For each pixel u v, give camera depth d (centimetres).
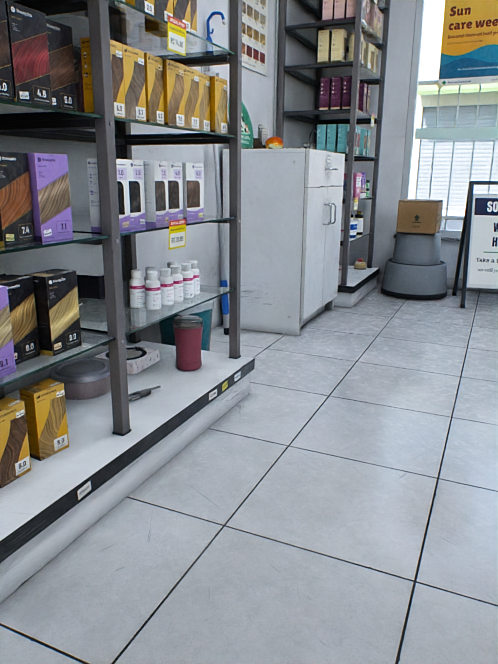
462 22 341.5
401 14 351.0
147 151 207.0
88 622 94.3
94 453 124.8
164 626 93.6
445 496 132.5
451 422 172.4
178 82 142.5
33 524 101.7
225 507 127.3
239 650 89.0
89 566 107.7
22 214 102.1
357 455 151.5
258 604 98.6
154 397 156.4
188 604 98.5
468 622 95.1
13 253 153.6
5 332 100.7
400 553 112.3
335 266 301.7
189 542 115.0
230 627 93.6
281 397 190.5
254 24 275.2
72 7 112.6
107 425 138.8
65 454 124.3
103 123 114.6
